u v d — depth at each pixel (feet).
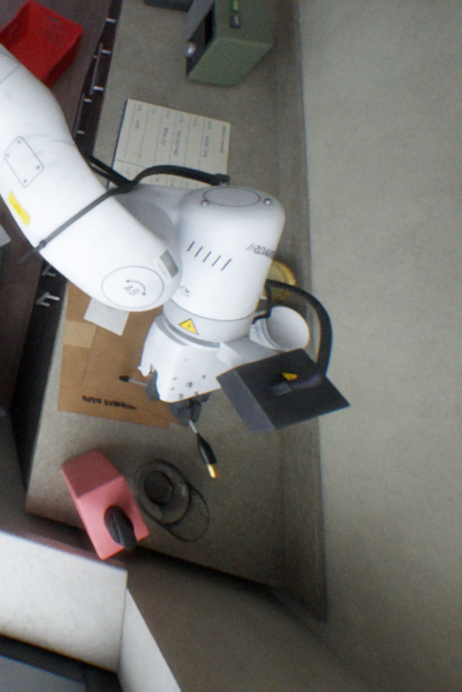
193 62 2.634
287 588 1.683
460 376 1.292
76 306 2.139
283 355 0.851
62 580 1.511
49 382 2.008
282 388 0.769
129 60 2.829
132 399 1.956
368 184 1.837
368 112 1.944
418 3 1.816
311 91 2.423
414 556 1.292
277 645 1.404
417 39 1.773
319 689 1.230
